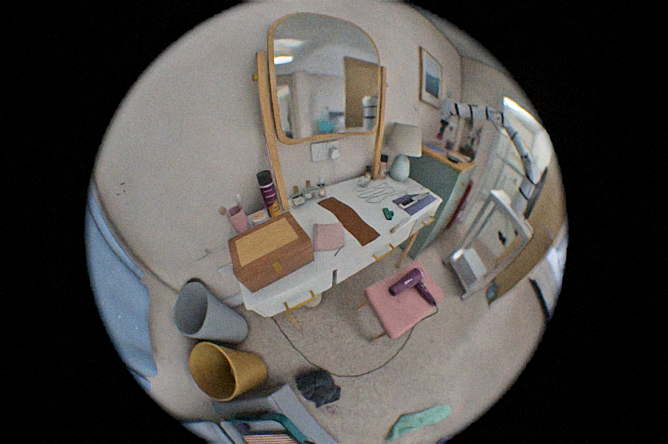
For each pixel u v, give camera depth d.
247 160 0.499
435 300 0.593
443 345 0.689
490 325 0.611
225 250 0.692
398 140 0.620
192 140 0.318
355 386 0.608
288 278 0.420
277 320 0.969
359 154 0.759
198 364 0.372
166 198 0.360
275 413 0.259
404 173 0.755
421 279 0.636
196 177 0.410
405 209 0.621
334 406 0.498
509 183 1.447
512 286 0.503
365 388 0.588
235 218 0.475
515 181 1.267
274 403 0.325
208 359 0.464
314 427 0.308
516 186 1.307
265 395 0.375
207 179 0.445
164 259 0.469
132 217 0.250
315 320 0.976
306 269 0.441
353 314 0.997
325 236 0.519
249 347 0.794
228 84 0.259
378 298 0.648
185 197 0.421
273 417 0.219
